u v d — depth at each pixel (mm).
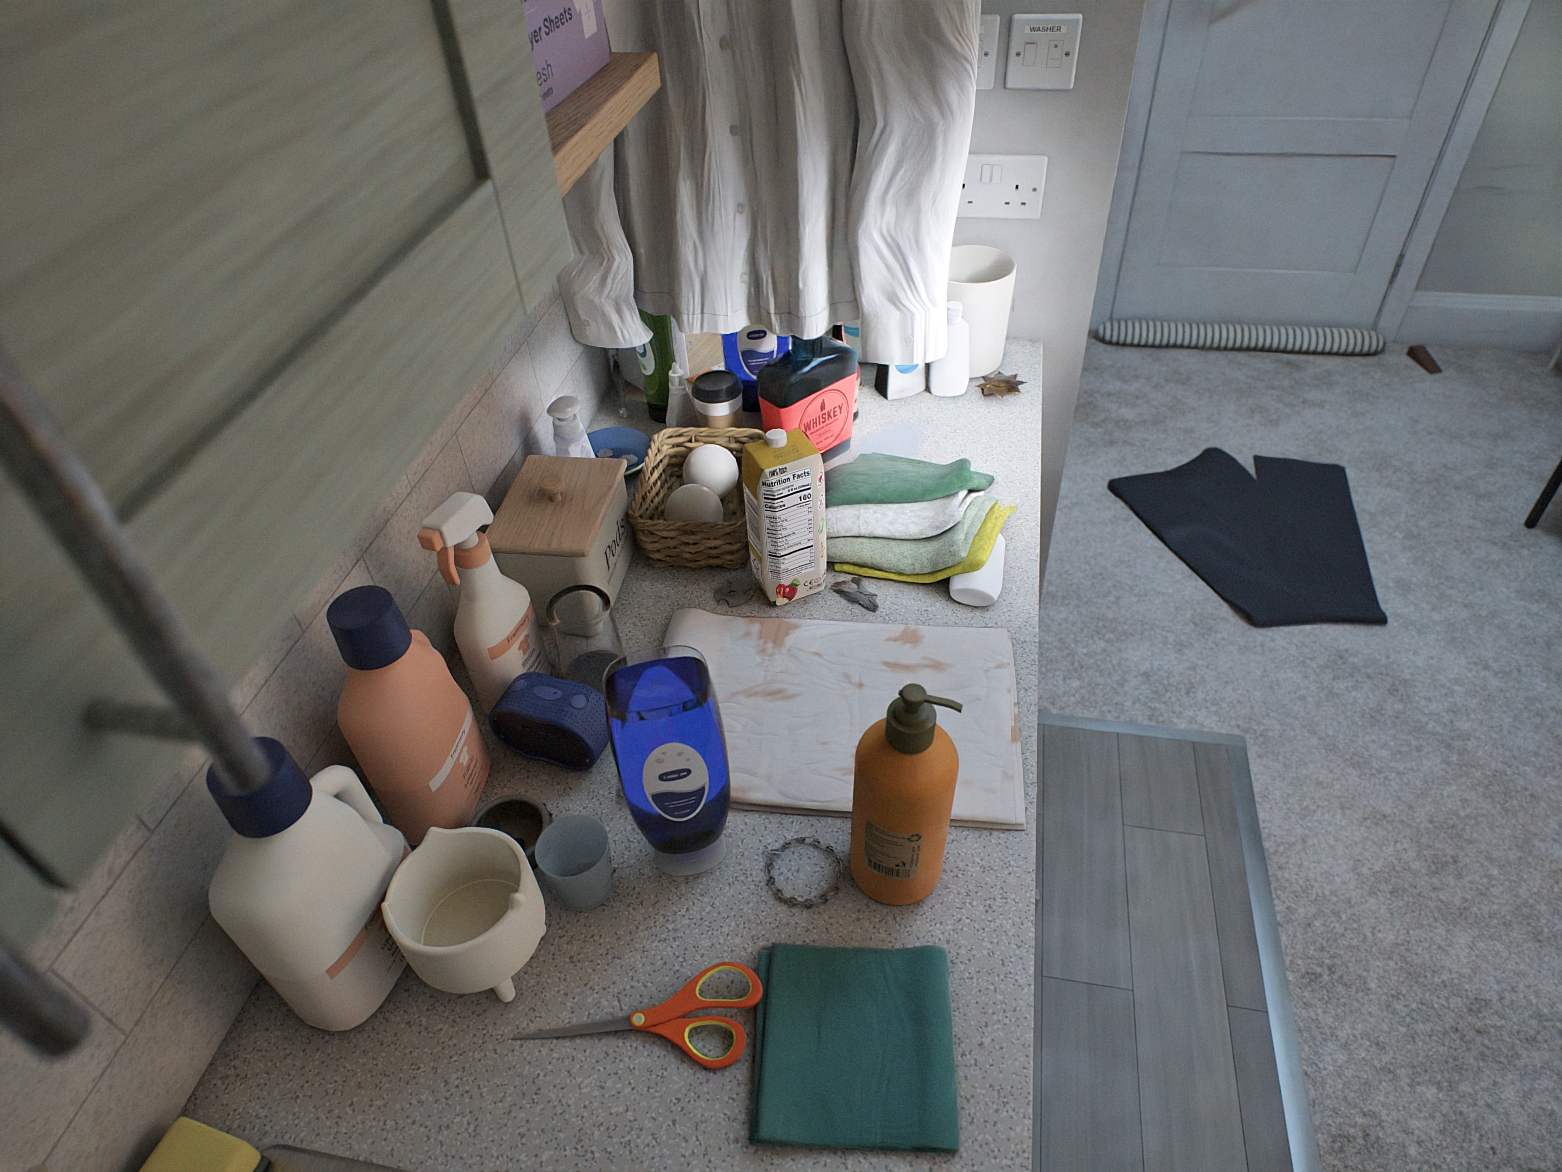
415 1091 756
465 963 732
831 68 899
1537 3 2525
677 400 1325
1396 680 2157
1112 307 3295
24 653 249
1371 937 1738
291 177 338
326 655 875
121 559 222
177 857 725
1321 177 2903
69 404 264
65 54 253
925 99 887
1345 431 2832
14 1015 208
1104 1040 1631
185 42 289
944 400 1416
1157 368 3129
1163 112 2861
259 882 679
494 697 998
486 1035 784
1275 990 1675
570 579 1059
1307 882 1821
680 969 816
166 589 292
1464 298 3035
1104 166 1343
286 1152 725
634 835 912
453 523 871
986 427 1362
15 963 206
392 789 851
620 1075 756
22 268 247
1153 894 1816
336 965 741
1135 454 2804
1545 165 2762
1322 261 3061
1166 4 2673
